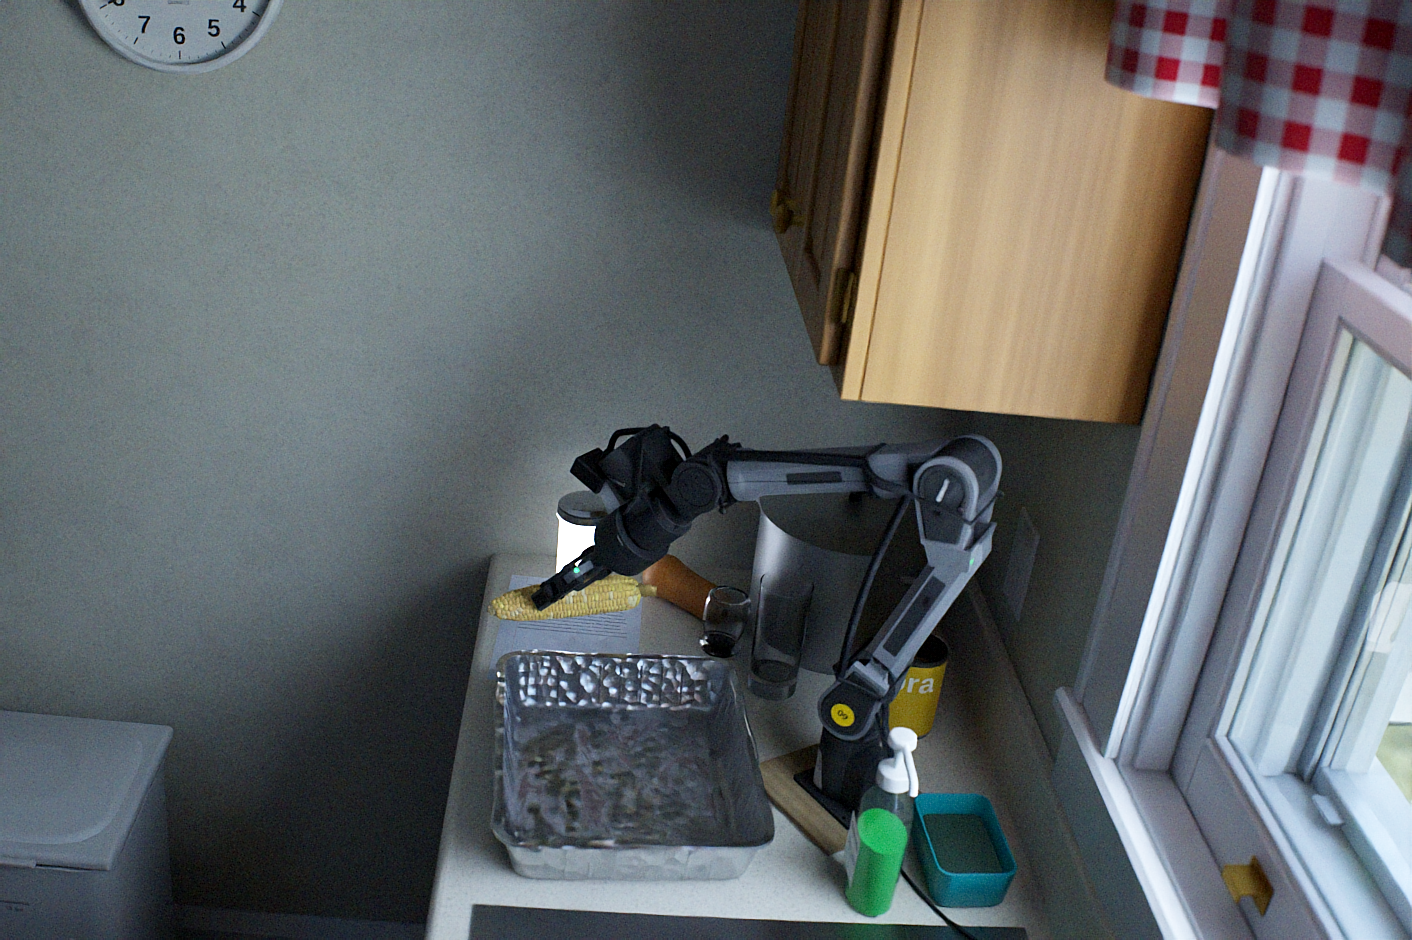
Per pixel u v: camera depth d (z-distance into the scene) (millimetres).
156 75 1632
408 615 1982
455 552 1940
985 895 1375
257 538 1918
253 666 2011
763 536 1742
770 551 1726
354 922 2233
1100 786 1256
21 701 2025
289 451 1861
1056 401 1281
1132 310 1244
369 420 1846
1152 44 987
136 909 1880
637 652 1749
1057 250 1216
